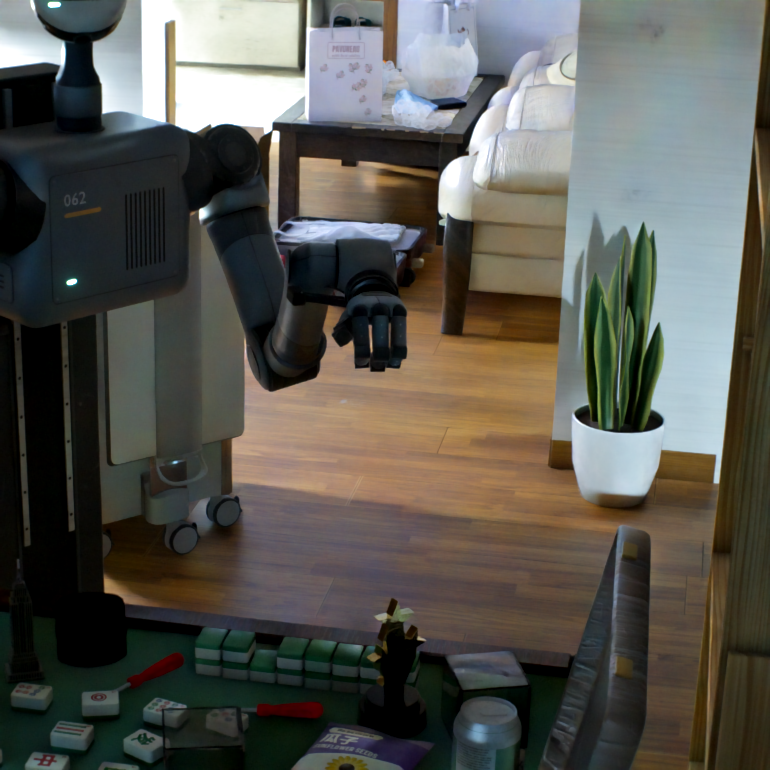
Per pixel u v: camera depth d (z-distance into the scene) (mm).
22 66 2512
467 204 5426
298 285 2174
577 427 4320
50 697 1913
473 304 5890
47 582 2699
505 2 7483
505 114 6269
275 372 2465
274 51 9839
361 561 4030
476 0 7502
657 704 3460
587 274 4393
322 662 1962
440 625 3749
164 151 2395
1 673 1983
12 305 2332
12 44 4458
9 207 2245
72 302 2352
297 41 9797
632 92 4219
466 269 5483
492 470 4556
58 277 2322
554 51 7239
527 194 5387
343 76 6478
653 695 3493
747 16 4109
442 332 5585
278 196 6607
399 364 2046
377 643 2055
